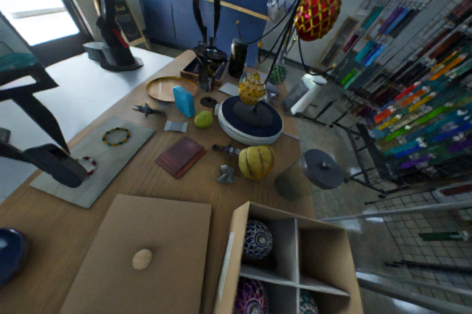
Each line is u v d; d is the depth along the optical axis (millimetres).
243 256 221
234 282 122
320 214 1136
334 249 183
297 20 166
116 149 279
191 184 277
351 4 2628
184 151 310
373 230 1162
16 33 1068
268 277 141
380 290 345
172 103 411
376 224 1210
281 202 301
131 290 150
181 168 288
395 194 1542
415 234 1249
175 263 176
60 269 160
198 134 361
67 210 199
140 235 185
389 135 1311
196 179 286
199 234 204
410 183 1153
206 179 291
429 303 248
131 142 297
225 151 311
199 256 188
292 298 137
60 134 158
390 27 1121
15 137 281
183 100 345
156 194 250
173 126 353
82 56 542
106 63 532
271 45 3647
